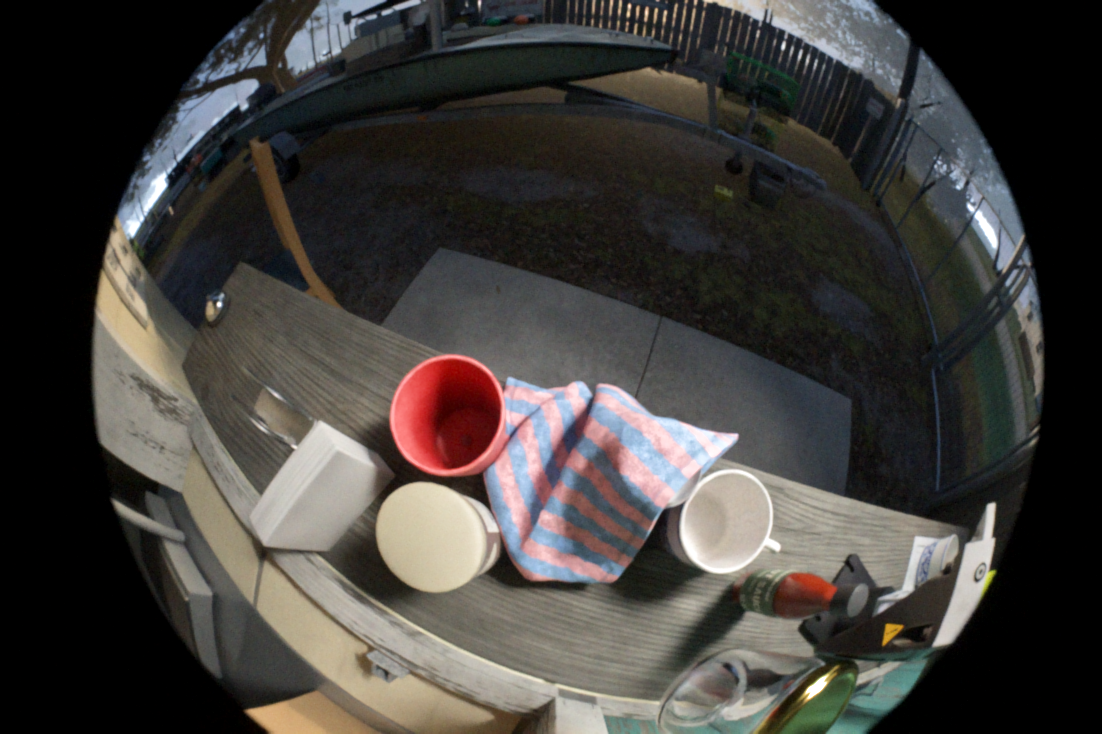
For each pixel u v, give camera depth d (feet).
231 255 6.058
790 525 1.076
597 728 0.523
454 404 1.212
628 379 4.675
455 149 7.420
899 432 4.296
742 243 6.073
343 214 6.317
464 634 0.887
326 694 0.575
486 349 4.809
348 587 0.877
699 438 0.864
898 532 0.973
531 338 4.907
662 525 1.038
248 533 0.908
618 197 6.451
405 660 0.725
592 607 0.963
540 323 5.021
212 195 9.194
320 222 6.251
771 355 4.932
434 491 0.767
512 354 4.787
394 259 5.580
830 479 3.998
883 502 3.707
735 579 0.992
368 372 1.322
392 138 8.115
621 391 1.221
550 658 0.861
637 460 0.816
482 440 1.192
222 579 0.714
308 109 5.315
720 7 7.221
